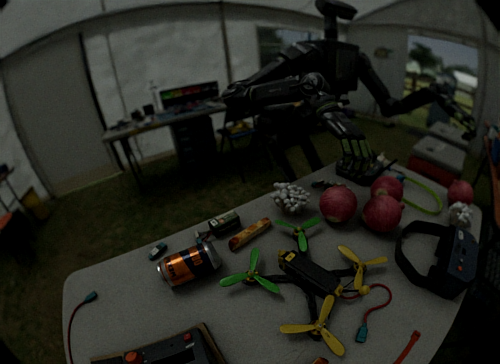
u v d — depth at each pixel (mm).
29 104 1350
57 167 1861
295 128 987
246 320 282
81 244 1311
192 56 2169
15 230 1230
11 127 1287
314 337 233
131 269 383
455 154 812
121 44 1675
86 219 1586
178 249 433
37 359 337
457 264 206
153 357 188
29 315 614
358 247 382
